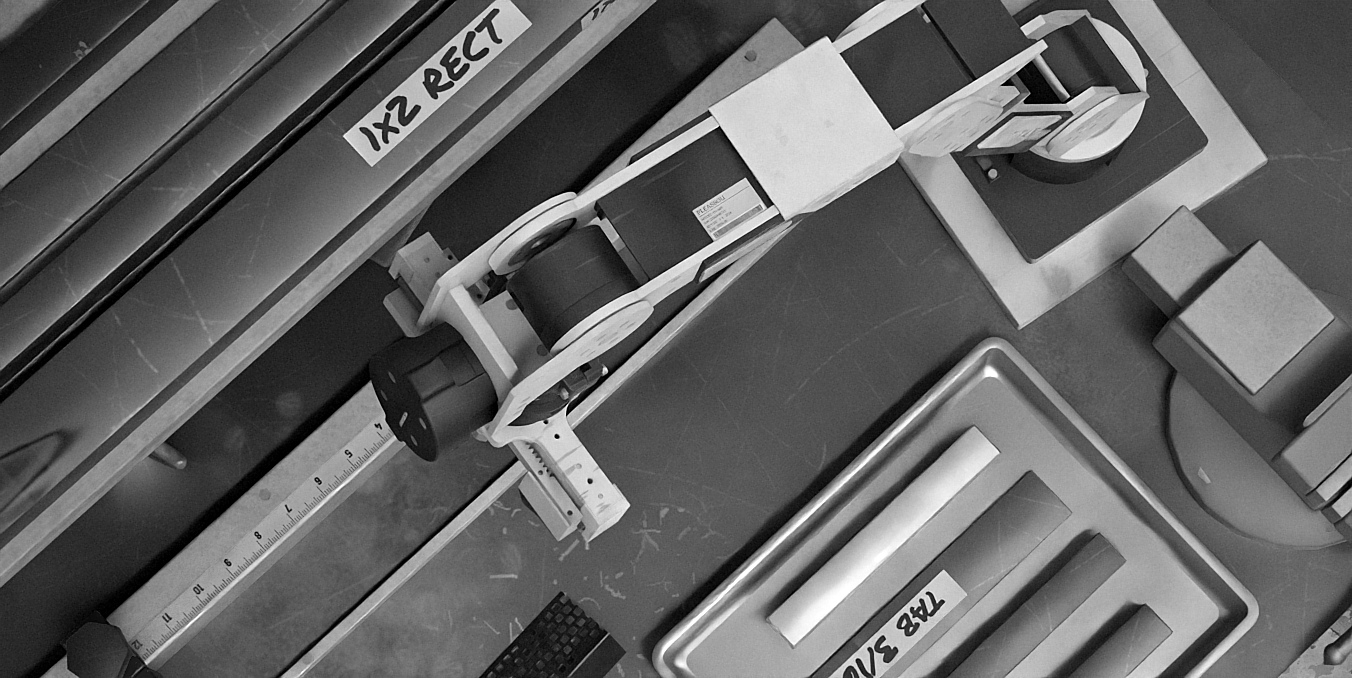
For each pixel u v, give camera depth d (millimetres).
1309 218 2032
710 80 2006
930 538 1988
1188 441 1983
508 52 1580
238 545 1950
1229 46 2053
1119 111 1916
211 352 1559
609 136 2040
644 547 1991
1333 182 2036
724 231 1536
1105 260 2014
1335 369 1886
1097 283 2023
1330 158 2039
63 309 1555
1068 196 2006
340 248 1587
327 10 1610
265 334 1578
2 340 1552
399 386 1553
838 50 1570
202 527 1992
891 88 1571
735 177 1545
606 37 1612
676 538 1992
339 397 2008
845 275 2024
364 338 2015
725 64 2008
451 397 1546
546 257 1511
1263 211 2033
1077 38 1885
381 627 1981
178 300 1556
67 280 1557
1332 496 1909
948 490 1969
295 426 2004
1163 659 1975
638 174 1537
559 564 1989
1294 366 1903
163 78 1598
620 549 1991
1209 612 1980
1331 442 1839
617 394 2009
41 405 1546
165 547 1990
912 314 2019
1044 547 1988
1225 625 1974
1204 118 2031
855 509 1992
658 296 1543
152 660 1938
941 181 2023
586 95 2045
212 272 1558
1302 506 1973
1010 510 1987
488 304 1574
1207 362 1912
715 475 1999
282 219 1563
